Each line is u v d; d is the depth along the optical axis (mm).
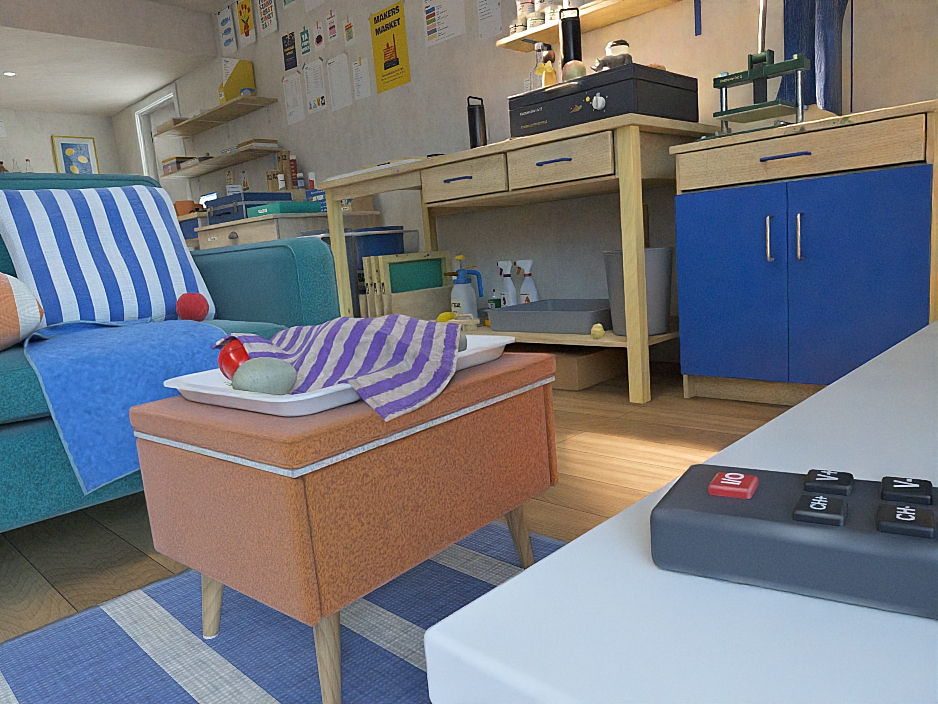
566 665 154
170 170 5417
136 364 1253
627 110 2075
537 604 181
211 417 836
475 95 3377
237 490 791
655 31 2676
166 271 1597
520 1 2907
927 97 2105
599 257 3033
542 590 189
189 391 917
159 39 4764
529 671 153
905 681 140
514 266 3388
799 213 1841
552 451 1094
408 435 851
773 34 2380
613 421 2021
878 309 1773
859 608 167
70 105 6113
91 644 1012
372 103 3928
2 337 1140
